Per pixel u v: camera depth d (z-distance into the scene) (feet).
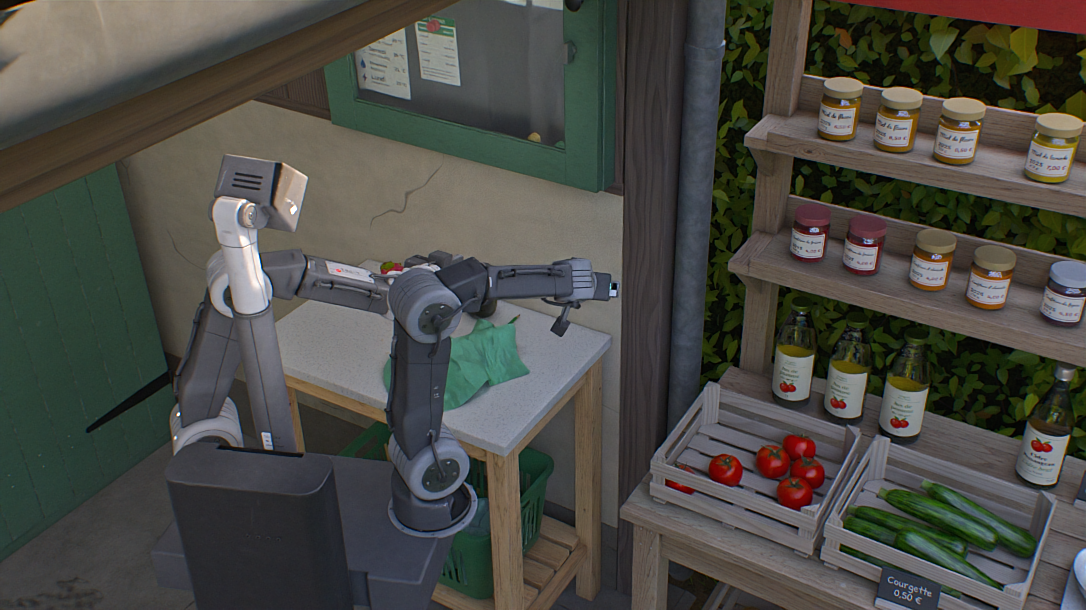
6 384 9.865
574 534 9.641
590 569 9.757
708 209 7.793
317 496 5.149
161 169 10.459
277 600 5.516
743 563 6.727
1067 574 6.632
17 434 10.106
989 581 6.333
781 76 7.029
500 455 7.554
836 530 6.480
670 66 7.239
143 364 11.104
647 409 8.796
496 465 7.783
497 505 7.989
